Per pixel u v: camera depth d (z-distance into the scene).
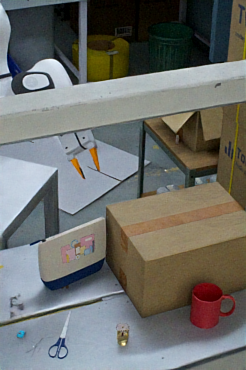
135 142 4.337
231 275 2.064
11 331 1.949
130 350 1.905
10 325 1.968
